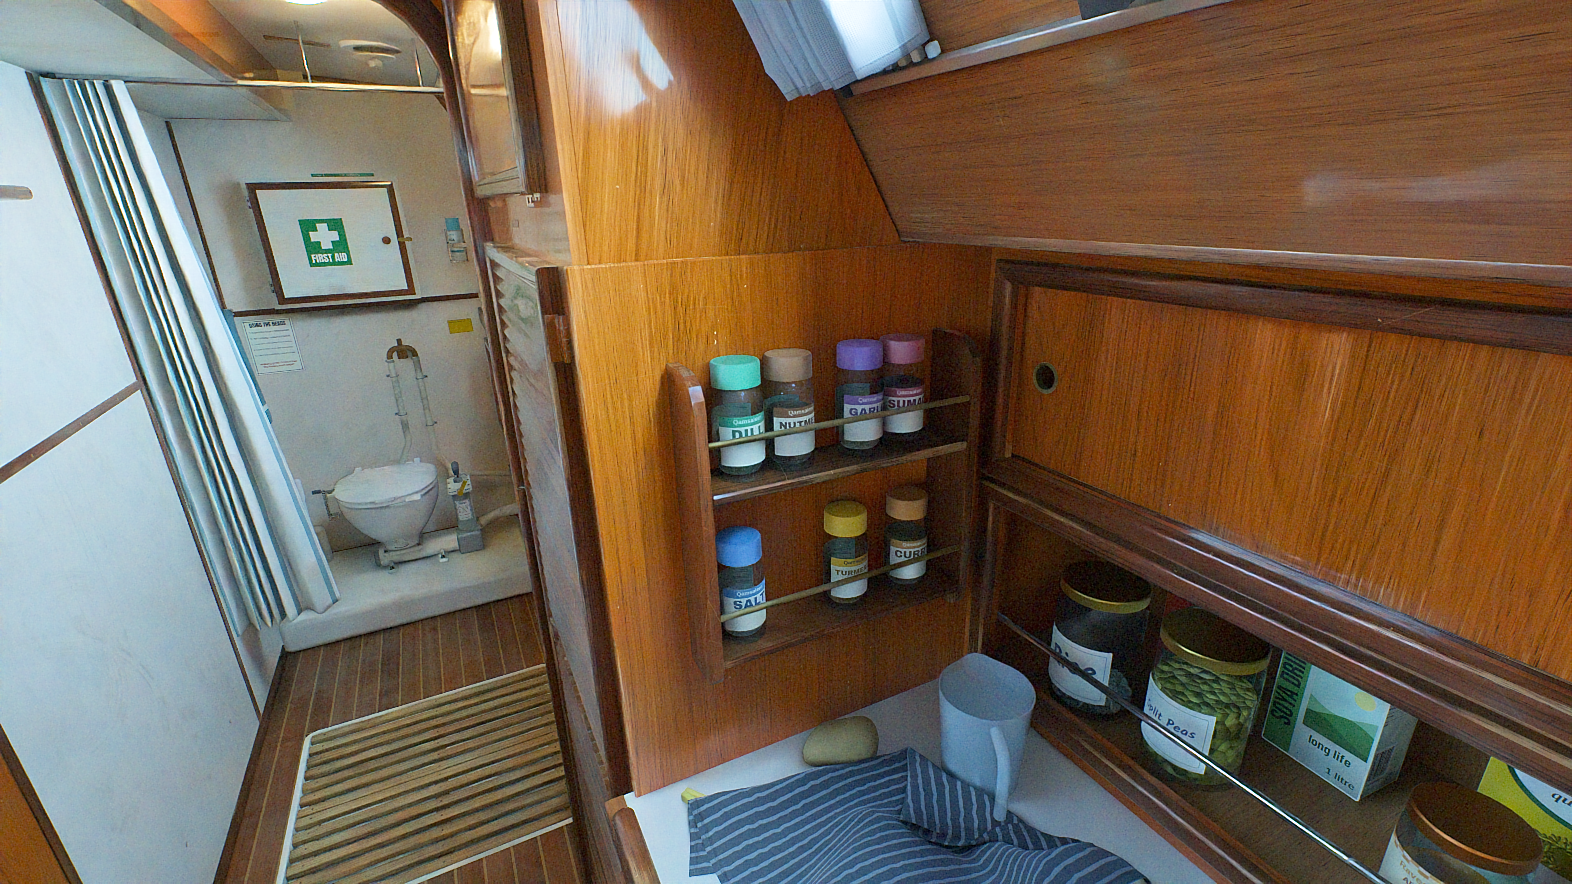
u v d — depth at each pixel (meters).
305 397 2.700
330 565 2.786
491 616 2.627
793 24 0.470
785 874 0.614
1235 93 0.346
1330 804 0.655
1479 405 0.401
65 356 1.394
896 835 0.613
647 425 0.585
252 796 1.854
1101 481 0.648
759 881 0.609
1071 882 0.508
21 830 0.989
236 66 1.712
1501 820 0.499
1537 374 0.378
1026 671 0.846
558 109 0.515
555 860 1.649
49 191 1.463
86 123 1.540
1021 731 0.770
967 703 0.814
